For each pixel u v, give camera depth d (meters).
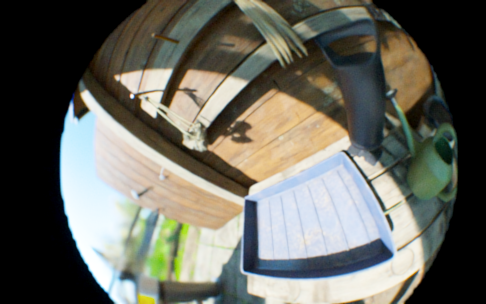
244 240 0.340
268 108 0.305
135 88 0.170
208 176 0.440
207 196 0.968
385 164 0.190
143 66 0.131
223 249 1.131
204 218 1.155
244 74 0.194
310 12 0.079
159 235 7.433
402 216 0.103
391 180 0.162
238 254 0.949
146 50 0.097
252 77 0.200
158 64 0.139
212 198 1.002
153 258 1.759
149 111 0.234
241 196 0.548
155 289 0.284
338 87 0.232
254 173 0.547
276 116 0.324
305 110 0.303
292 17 0.101
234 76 0.195
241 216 1.277
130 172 0.551
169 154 0.324
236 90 0.222
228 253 1.041
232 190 0.518
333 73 0.204
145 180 0.648
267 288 0.217
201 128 0.252
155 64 0.135
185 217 1.052
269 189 0.405
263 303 0.460
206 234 1.588
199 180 0.412
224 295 0.665
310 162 0.405
